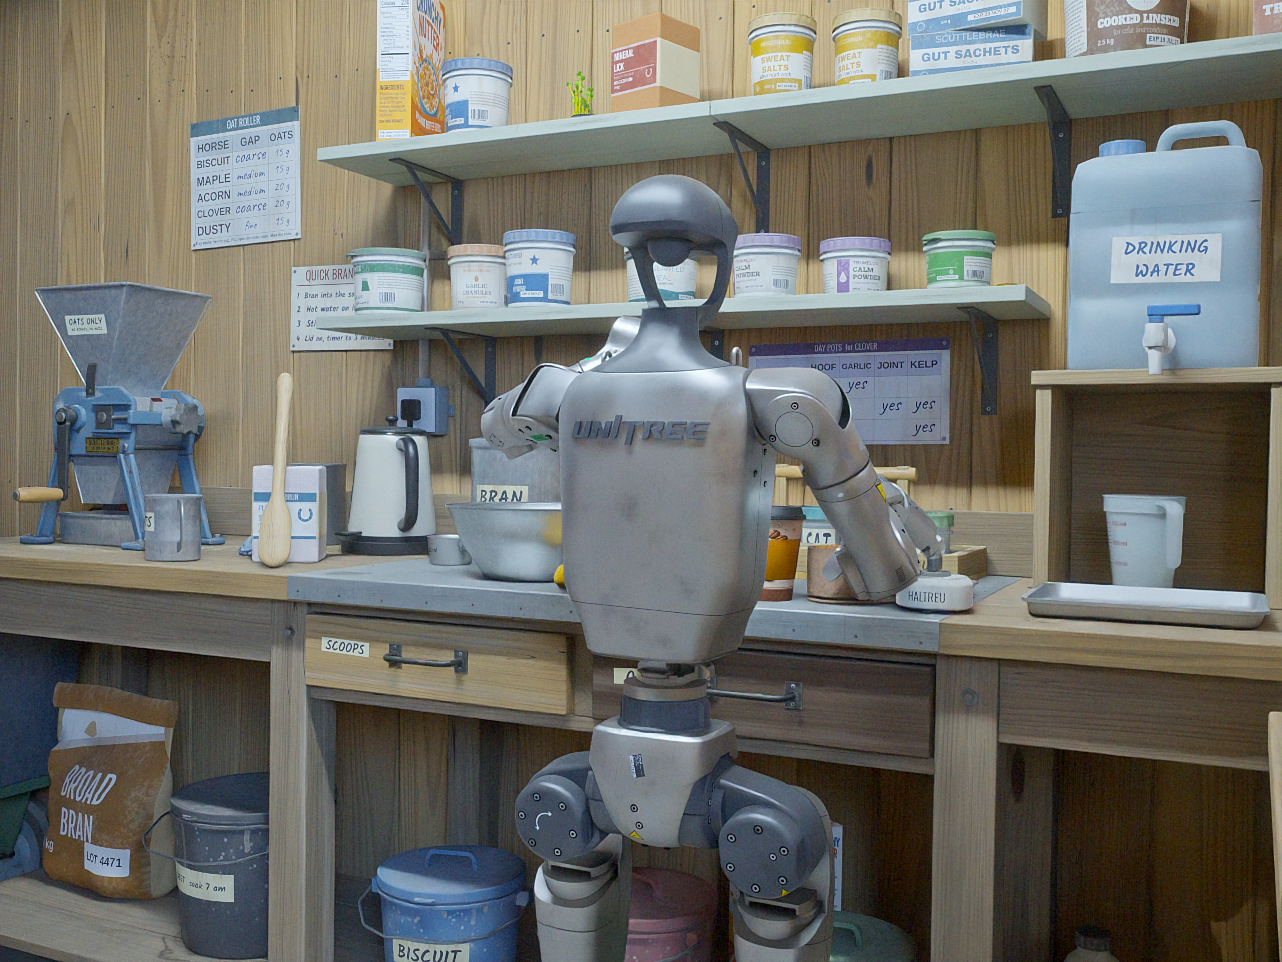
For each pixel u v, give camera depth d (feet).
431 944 5.979
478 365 7.827
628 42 6.589
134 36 9.096
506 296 7.292
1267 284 5.900
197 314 7.833
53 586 6.870
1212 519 5.867
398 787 8.154
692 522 3.944
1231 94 5.797
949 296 5.761
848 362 6.764
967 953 4.687
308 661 6.023
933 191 6.574
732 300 6.230
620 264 7.385
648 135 6.686
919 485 6.624
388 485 7.184
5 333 9.738
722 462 3.911
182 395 7.812
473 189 7.828
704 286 7.149
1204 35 5.997
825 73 6.825
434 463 7.983
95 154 9.284
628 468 4.026
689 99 6.636
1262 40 5.185
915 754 4.738
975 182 6.488
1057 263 6.304
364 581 5.776
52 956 6.898
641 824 4.076
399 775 8.161
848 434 3.951
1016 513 6.329
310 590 5.915
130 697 7.750
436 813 8.007
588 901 4.385
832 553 5.059
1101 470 6.080
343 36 8.261
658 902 5.875
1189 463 5.908
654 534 4.001
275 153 8.501
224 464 8.763
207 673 8.856
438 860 6.435
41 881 7.940
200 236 8.809
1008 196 6.405
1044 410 5.488
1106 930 5.140
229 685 8.766
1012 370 6.406
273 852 6.167
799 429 3.909
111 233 9.219
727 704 5.072
